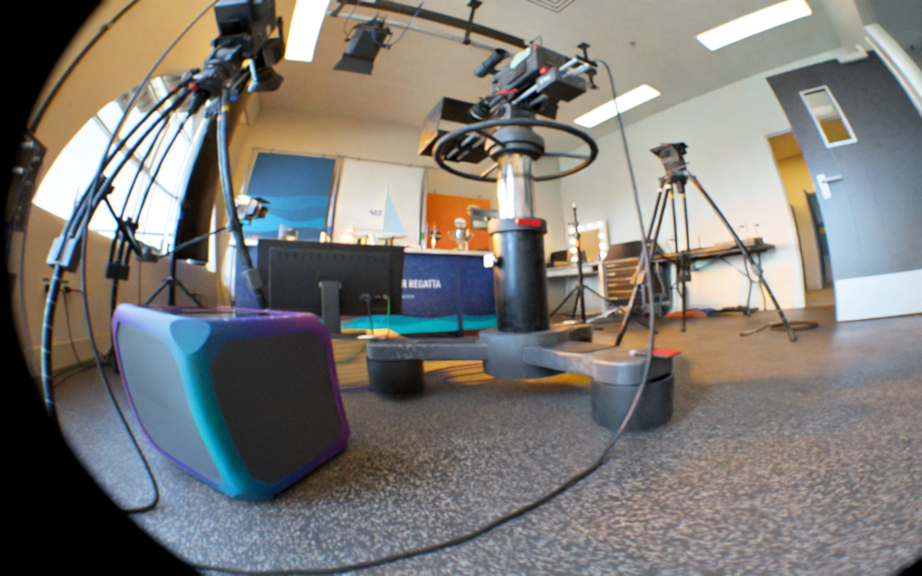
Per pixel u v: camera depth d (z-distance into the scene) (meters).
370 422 0.608
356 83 2.727
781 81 1.690
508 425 0.656
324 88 2.675
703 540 0.187
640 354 0.610
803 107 1.605
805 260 4.820
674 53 2.562
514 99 1.052
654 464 0.423
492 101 1.116
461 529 0.245
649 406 0.552
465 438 0.571
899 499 0.101
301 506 0.214
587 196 4.769
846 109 1.381
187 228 1.291
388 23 1.404
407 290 2.094
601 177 4.574
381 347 0.812
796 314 2.058
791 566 0.083
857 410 0.413
